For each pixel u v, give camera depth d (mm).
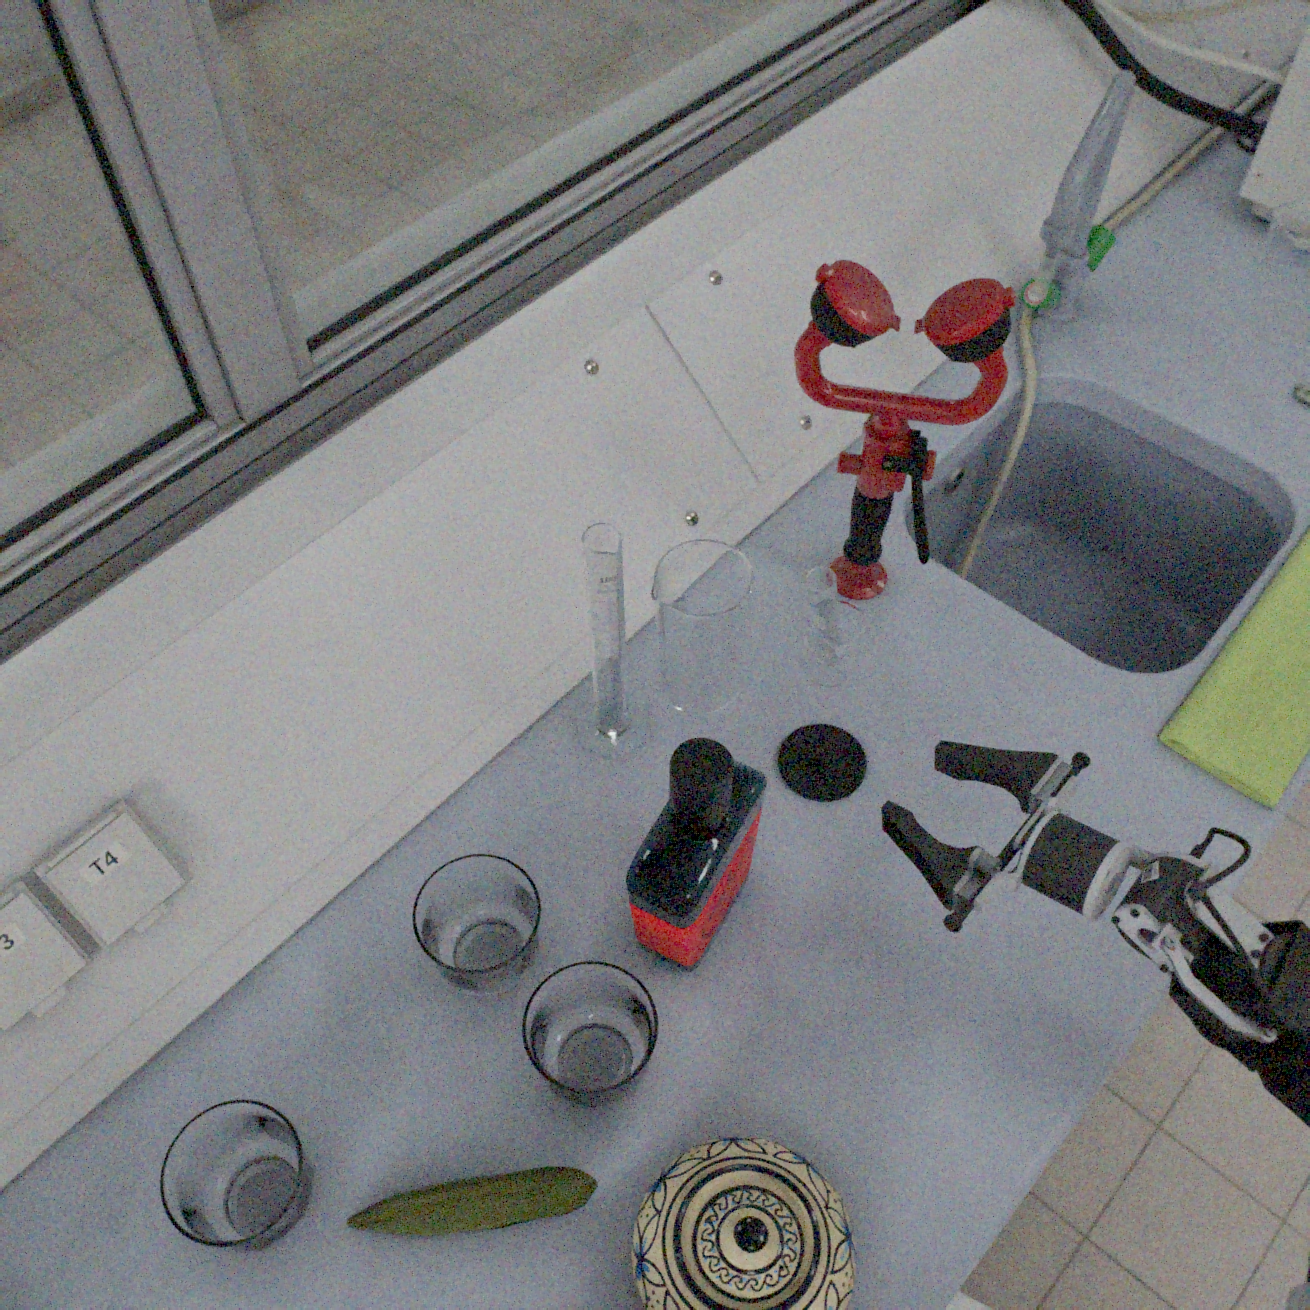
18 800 895
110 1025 915
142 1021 928
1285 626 1145
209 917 956
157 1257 847
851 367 1309
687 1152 833
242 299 977
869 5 1450
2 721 897
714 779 804
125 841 908
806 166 1301
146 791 939
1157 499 1404
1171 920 757
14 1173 876
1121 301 1442
